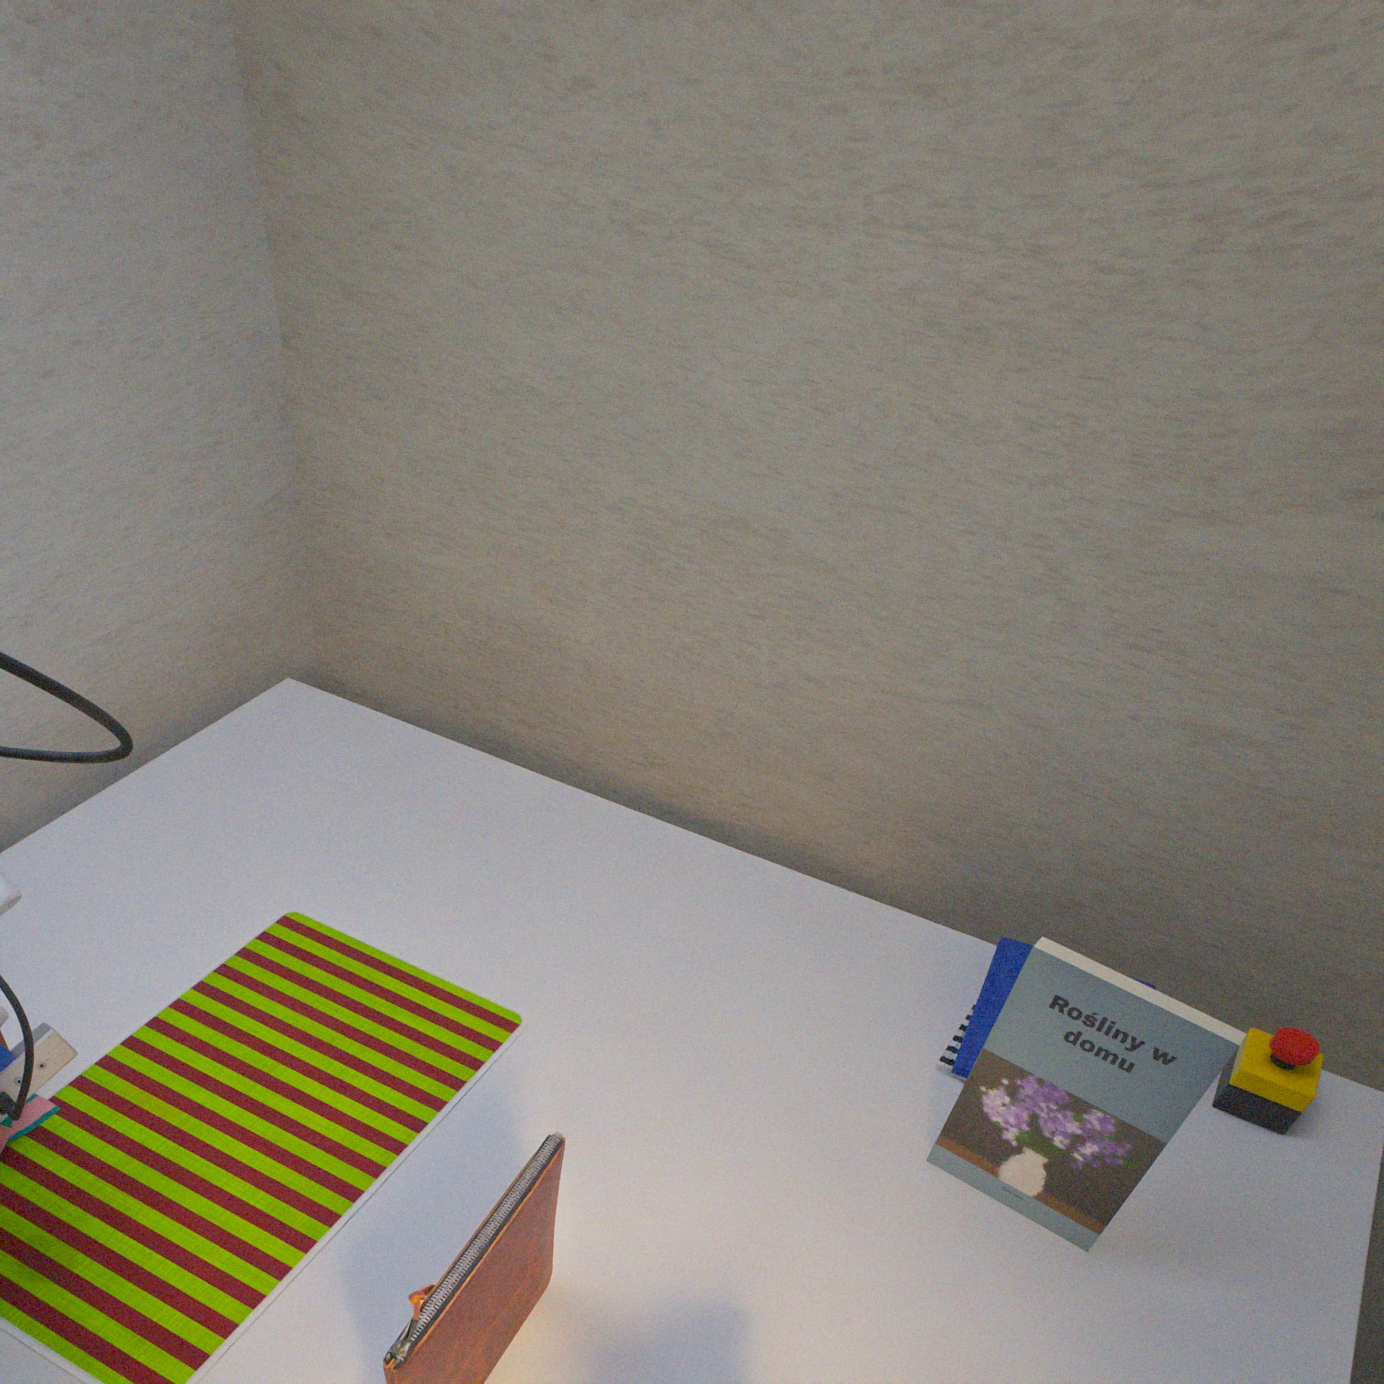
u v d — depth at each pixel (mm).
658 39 1044
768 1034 1105
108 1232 906
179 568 1405
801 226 1053
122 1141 968
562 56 1085
